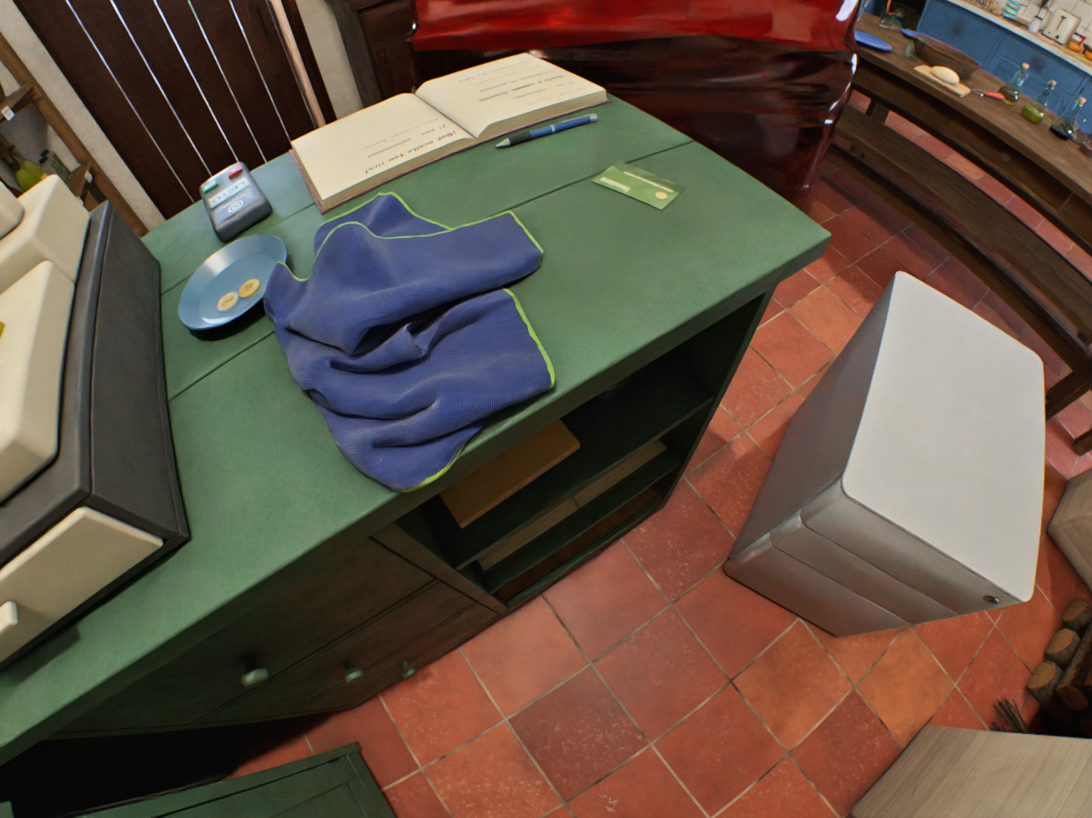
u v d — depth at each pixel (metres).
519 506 0.627
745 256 0.401
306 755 0.923
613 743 0.953
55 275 0.244
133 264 0.367
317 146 0.514
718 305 0.381
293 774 0.665
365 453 0.293
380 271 0.339
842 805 0.828
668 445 0.943
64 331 0.238
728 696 0.992
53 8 0.810
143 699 0.331
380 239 0.378
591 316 0.368
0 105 0.776
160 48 1.156
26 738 0.206
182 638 0.259
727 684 1.007
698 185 0.456
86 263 0.290
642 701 1.000
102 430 0.230
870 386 0.664
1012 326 1.539
